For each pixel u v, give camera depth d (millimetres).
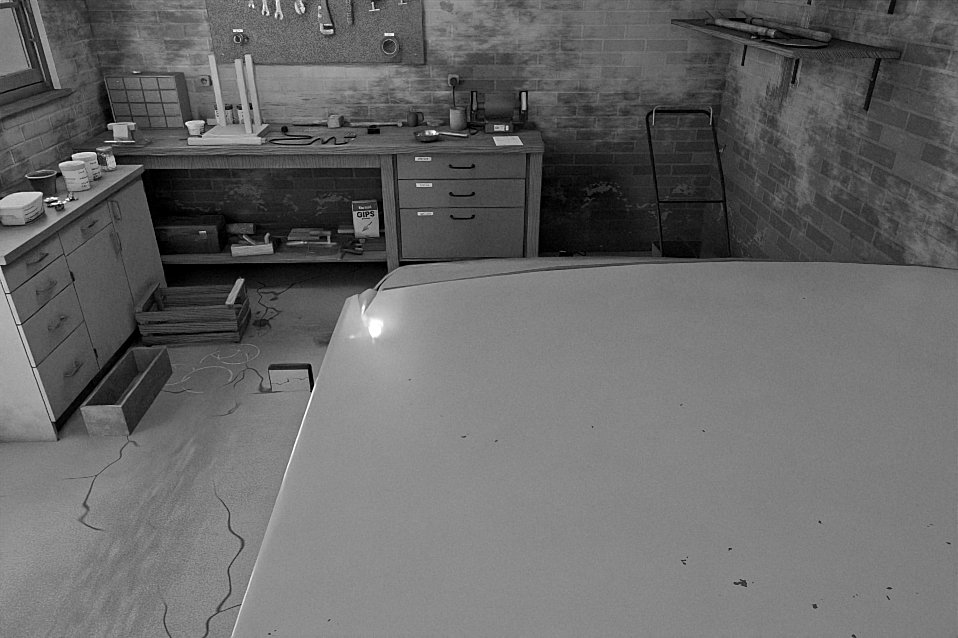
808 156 3262
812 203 3232
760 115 3770
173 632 2047
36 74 3487
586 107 4293
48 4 3540
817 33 2893
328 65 4113
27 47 3446
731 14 4075
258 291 4161
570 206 4592
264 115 4233
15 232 2679
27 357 2664
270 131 4018
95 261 3136
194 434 2903
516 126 4169
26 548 2336
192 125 3883
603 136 4382
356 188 4473
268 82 4143
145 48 4026
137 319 3469
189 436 2890
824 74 3110
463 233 4020
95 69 3992
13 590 2181
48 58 3570
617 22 4069
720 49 4165
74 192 3143
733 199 4157
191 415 3024
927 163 2438
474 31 4059
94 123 3972
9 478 2651
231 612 2111
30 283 2658
